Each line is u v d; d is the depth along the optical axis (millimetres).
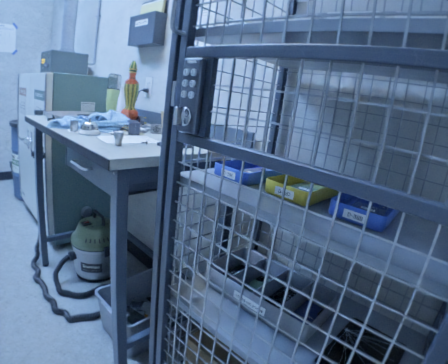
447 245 510
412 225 600
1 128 2802
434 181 747
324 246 483
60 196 1780
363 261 453
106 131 1155
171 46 685
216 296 863
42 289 1440
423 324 375
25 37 2716
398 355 665
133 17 1575
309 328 686
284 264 1135
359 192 420
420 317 793
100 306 1242
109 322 1208
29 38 2747
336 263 982
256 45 519
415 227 590
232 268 1003
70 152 1087
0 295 1352
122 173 820
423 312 786
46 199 1716
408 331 766
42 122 1249
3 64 2645
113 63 1929
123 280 920
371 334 740
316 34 486
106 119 1202
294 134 1050
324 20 454
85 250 1528
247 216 1243
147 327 1161
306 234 523
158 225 797
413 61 347
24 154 2102
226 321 762
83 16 2254
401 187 814
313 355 668
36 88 1709
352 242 484
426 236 545
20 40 2691
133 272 1775
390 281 854
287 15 477
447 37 347
